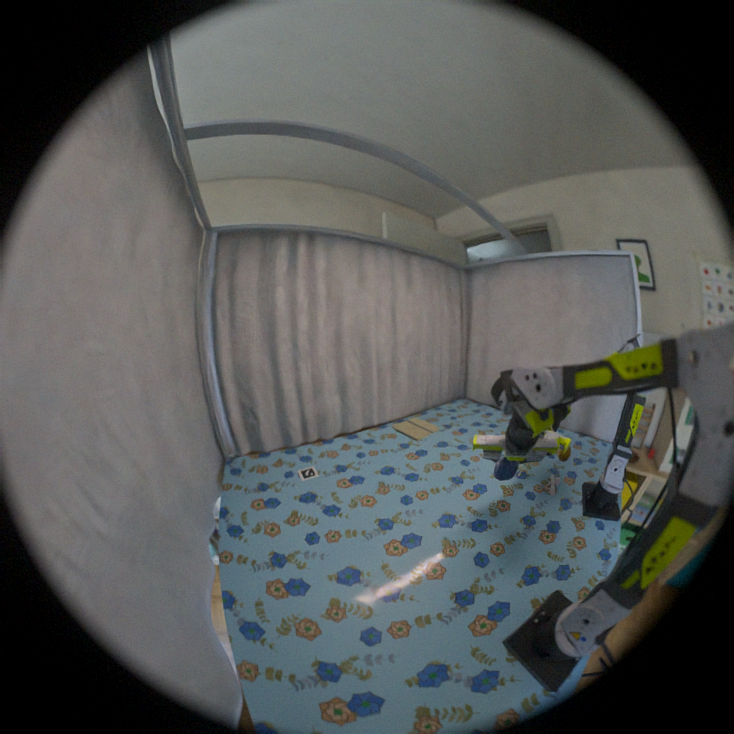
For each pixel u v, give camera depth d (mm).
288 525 345
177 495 202
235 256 509
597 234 419
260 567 211
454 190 366
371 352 830
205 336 511
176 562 88
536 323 729
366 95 290
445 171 866
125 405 125
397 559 266
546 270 614
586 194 344
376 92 269
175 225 224
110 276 77
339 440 770
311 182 999
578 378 133
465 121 371
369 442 754
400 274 856
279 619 105
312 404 746
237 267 521
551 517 243
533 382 207
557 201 565
